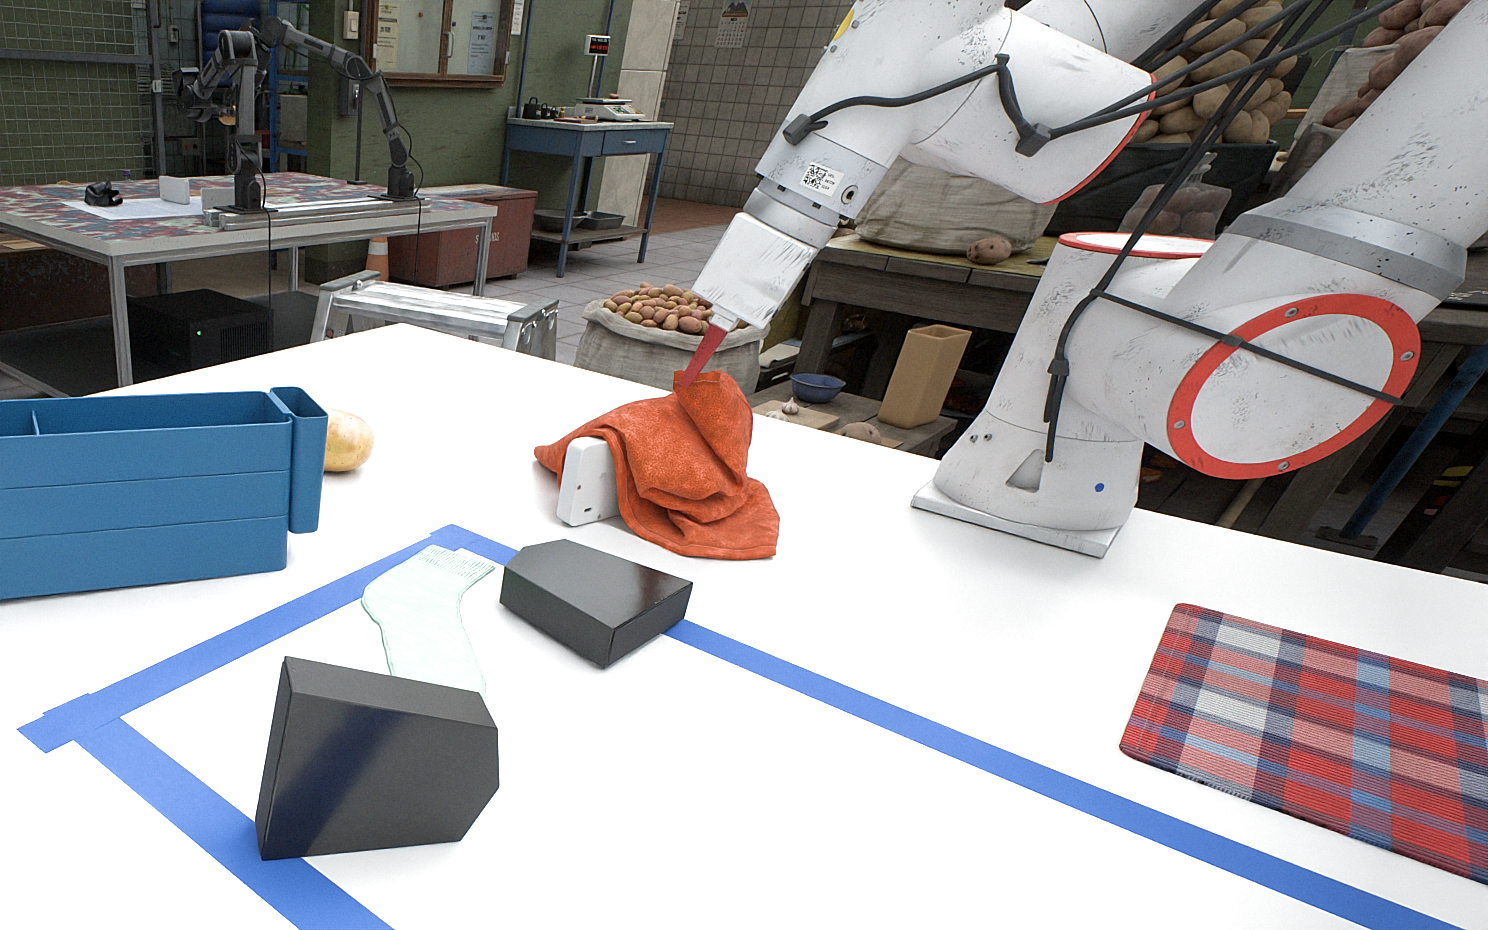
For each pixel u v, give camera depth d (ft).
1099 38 2.169
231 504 2.179
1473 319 5.660
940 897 1.483
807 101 2.087
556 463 2.819
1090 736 1.870
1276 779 1.768
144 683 1.886
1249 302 2.010
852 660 2.077
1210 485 7.966
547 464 2.880
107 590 2.202
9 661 1.934
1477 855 1.622
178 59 27.463
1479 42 1.826
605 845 1.551
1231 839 1.633
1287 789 1.745
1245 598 2.405
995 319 7.033
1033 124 1.988
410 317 5.831
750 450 3.207
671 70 31.337
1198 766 1.791
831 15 27.692
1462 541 6.674
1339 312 1.935
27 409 2.147
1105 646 2.174
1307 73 21.986
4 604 2.128
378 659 2.000
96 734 1.742
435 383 3.709
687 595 2.122
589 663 2.021
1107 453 2.561
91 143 13.747
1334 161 1.973
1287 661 2.133
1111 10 2.147
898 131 2.040
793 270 2.158
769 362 8.774
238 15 26.349
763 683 1.983
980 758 1.793
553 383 3.779
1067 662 2.107
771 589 2.347
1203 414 2.059
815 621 2.219
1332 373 1.992
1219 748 1.842
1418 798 1.742
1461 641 2.254
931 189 7.184
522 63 18.947
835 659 2.077
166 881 1.444
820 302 7.913
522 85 19.138
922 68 1.962
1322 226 1.936
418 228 10.214
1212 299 2.062
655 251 23.171
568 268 20.735
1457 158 1.845
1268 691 2.024
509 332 5.554
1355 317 1.937
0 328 13.756
